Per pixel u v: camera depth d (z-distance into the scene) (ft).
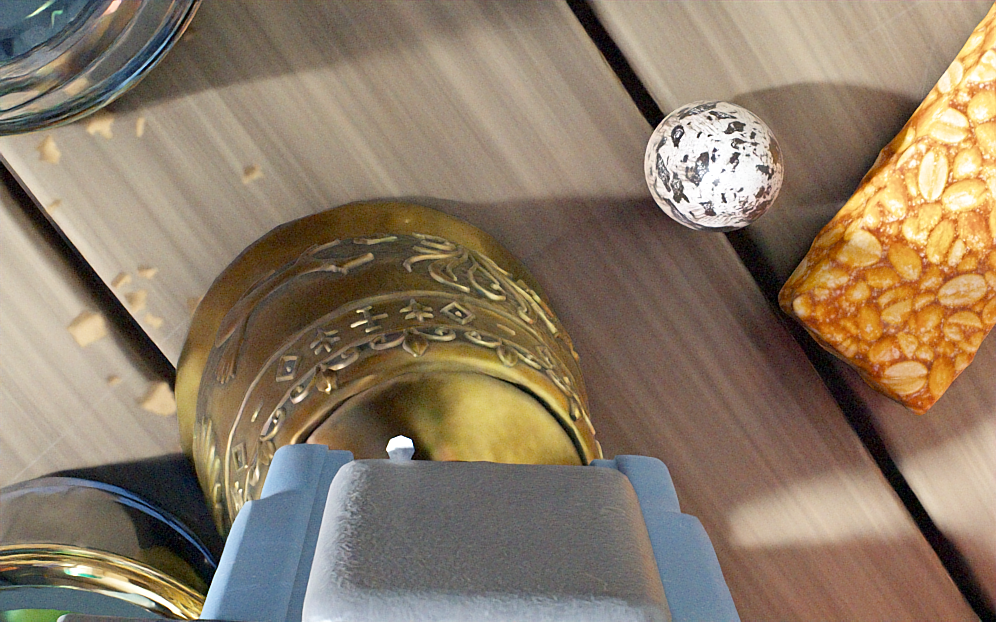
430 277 0.806
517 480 0.391
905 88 1.030
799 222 1.027
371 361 0.715
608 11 0.954
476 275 0.830
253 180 0.905
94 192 0.876
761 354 1.038
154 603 0.718
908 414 1.088
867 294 0.996
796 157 1.016
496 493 0.381
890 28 1.016
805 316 0.987
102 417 0.908
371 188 0.929
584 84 0.957
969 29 1.035
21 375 0.887
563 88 0.953
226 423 0.781
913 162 0.987
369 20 0.906
